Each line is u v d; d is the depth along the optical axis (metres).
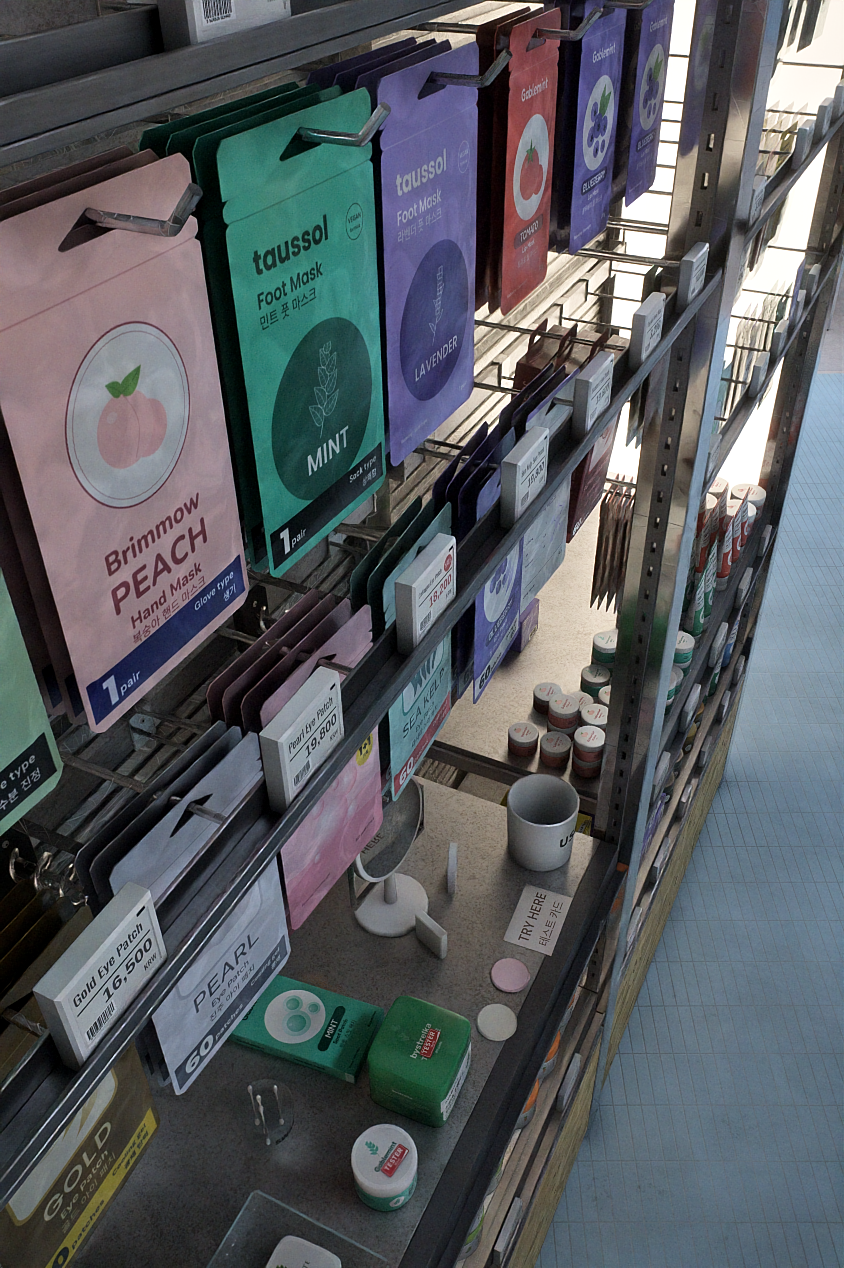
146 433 0.385
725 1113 1.895
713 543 1.825
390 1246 0.998
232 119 0.412
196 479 0.420
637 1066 1.968
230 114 0.410
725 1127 1.875
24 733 0.368
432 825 1.408
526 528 0.603
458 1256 1.029
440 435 1.356
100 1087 0.495
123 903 0.348
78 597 0.377
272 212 0.413
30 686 0.365
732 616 1.834
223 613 0.467
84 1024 0.337
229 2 0.272
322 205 0.440
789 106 1.593
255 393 0.439
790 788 2.513
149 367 0.377
